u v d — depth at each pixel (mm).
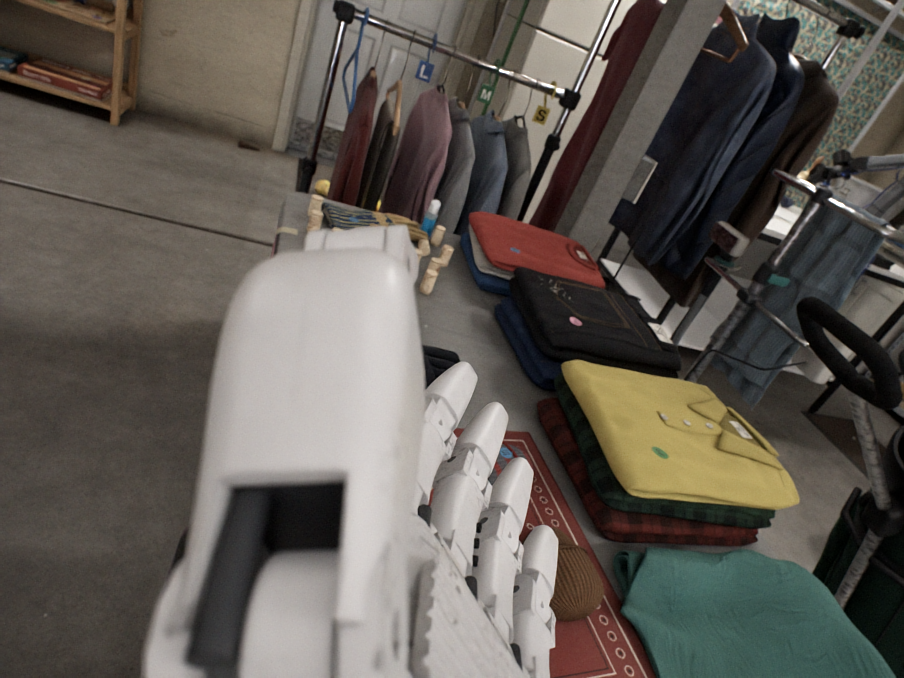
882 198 2563
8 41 3041
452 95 3602
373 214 1274
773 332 1459
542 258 1249
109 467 1401
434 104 1599
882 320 3683
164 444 1513
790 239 1373
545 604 166
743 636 658
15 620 1074
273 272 59
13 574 1135
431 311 1062
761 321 1504
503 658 91
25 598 1109
